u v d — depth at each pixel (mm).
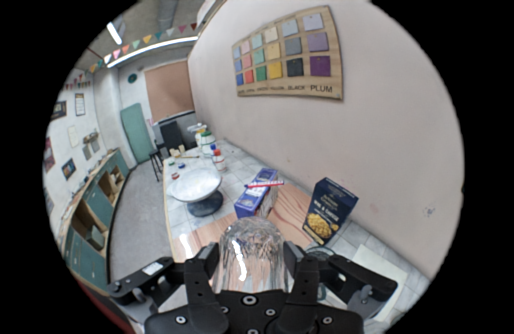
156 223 1427
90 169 1163
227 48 567
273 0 156
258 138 736
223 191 604
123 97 2247
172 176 719
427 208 109
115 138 2214
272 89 469
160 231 1323
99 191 1146
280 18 220
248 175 695
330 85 276
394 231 224
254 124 711
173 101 1720
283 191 569
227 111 936
